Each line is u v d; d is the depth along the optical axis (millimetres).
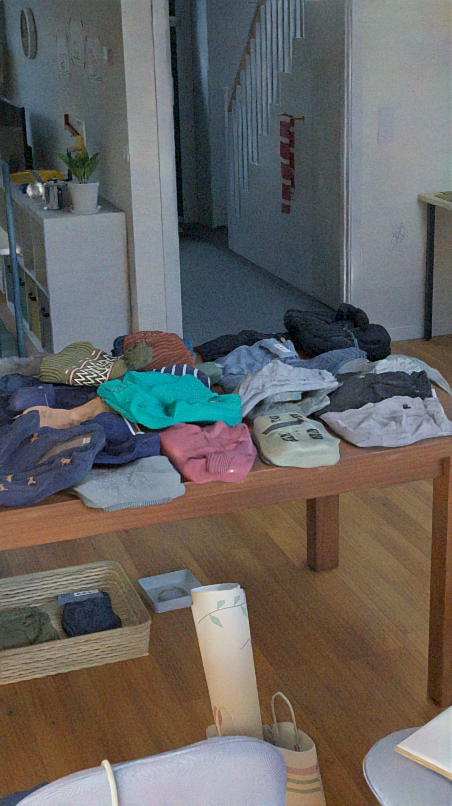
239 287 7420
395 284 6138
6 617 3543
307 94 6813
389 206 5995
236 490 2652
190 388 2963
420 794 2063
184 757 1577
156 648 3426
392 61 5767
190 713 3117
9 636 3408
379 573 3814
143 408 2798
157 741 3006
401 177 5967
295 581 3781
